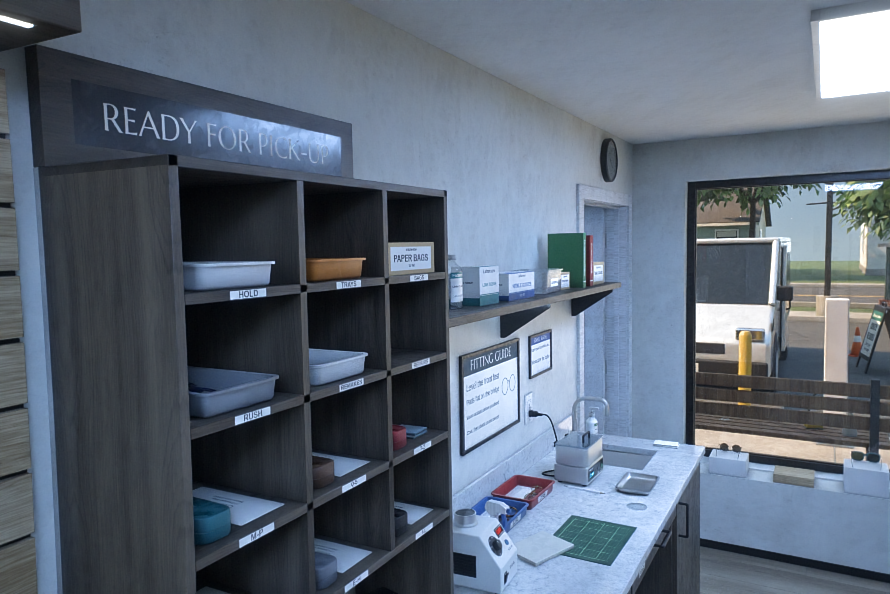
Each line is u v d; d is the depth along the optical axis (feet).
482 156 8.045
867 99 10.263
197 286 3.293
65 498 3.572
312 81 5.360
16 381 3.389
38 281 3.535
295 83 5.190
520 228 9.103
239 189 3.969
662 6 5.991
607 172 12.312
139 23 4.020
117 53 3.900
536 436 9.665
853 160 12.464
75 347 3.443
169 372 3.129
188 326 4.257
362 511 4.768
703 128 12.477
